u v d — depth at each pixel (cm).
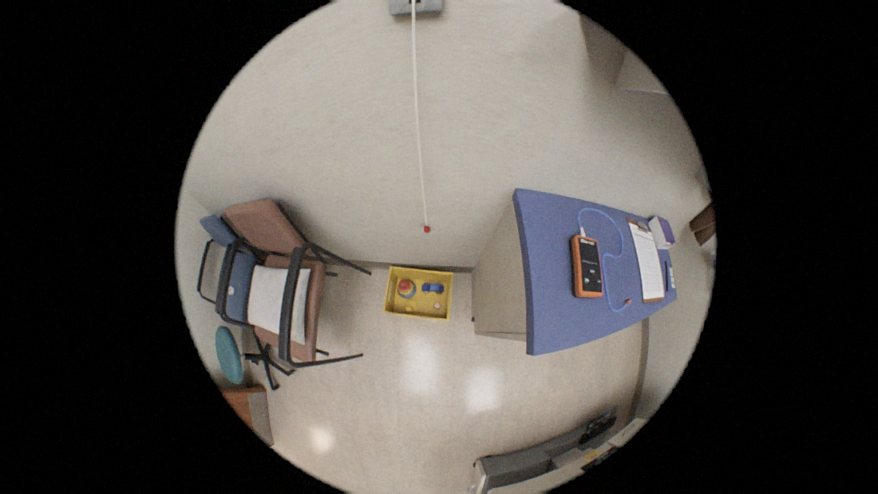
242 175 32.0
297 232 51.5
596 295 30.3
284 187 42.7
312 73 15.4
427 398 79.3
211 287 45.5
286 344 32.3
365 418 68.5
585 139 27.5
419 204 54.2
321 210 56.1
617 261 37.1
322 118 25.5
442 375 86.3
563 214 42.4
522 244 40.8
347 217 60.7
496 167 39.8
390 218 61.4
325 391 73.2
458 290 108.1
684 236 50.4
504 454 55.9
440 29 12.5
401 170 41.7
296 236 48.9
